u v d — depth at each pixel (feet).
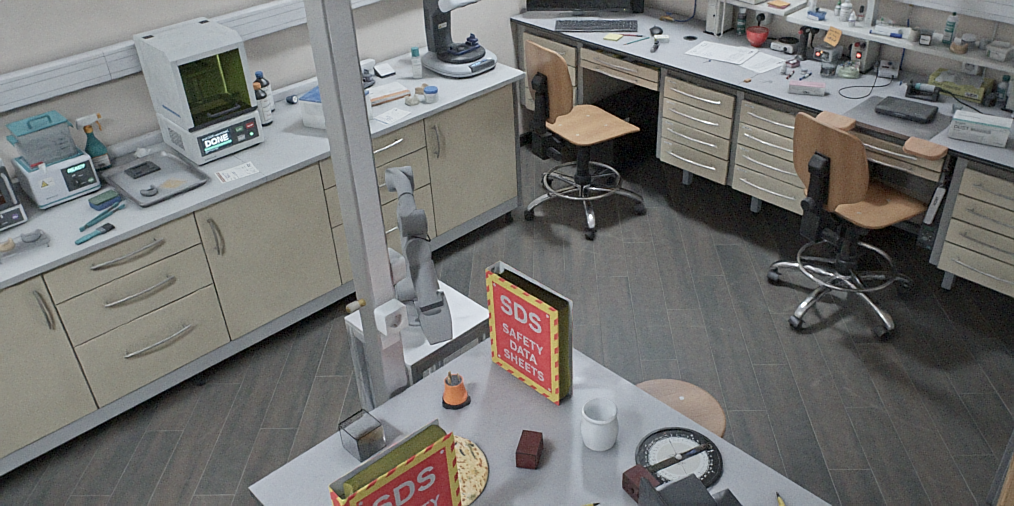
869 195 11.661
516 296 6.950
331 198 11.708
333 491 5.193
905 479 9.664
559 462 6.650
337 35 5.627
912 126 11.177
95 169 11.020
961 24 11.933
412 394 7.367
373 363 7.263
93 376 10.224
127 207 10.220
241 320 11.429
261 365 11.793
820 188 10.841
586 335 12.051
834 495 9.516
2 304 9.157
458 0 12.738
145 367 10.675
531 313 6.889
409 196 7.278
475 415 7.121
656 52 13.825
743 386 11.048
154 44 10.480
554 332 6.756
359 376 8.859
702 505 5.391
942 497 9.432
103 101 11.140
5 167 9.593
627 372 11.365
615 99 15.634
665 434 6.827
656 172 16.006
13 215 9.833
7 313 9.230
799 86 12.140
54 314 9.599
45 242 9.468
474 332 8.315
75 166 10.257
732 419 10.562
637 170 16.102
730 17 14.458
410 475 5.458
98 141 10.921
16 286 9.188
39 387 9.802
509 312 7.130
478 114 13.069
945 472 9.725
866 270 13.092
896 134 11.063
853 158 10.317
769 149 12.699
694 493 5.471
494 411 7.152
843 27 12.511
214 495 9.881
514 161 14.059
